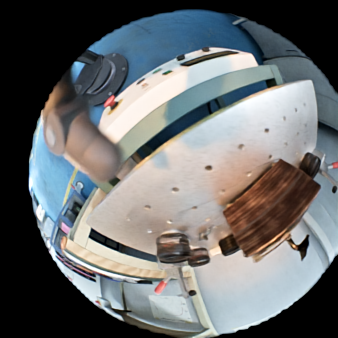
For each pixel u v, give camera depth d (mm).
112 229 147
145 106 166
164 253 135
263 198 126
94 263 110
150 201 131
